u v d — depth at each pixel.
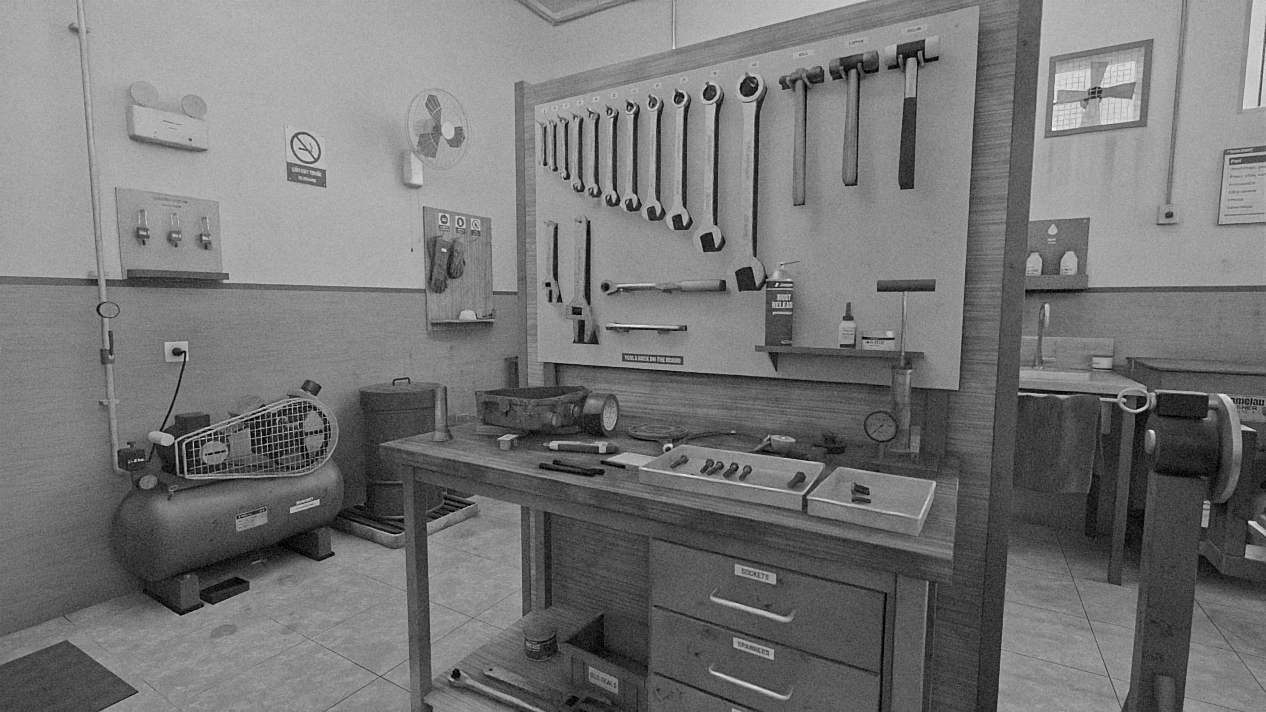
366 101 3.138
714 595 0.963
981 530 1.270
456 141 3.361
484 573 2.523
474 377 3.927
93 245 2.192
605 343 1.707
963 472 1.279
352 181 3.091
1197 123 2.656
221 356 2.589
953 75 1.204
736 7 3.720
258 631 2.070
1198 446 0.921
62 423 2.141
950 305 1.240
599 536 1.813
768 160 1.417
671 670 1.047
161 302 2.386
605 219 1.674
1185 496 0.947
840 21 1.338
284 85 2.765
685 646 1.028
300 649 1.963
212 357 2.558
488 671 1.520
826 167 1.349
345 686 1.774
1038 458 2.441
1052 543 2.853
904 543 0.804
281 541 2.812
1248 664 1.889
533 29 4.267
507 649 1.635
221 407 2.599
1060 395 2.413
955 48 1.199
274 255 2.764
